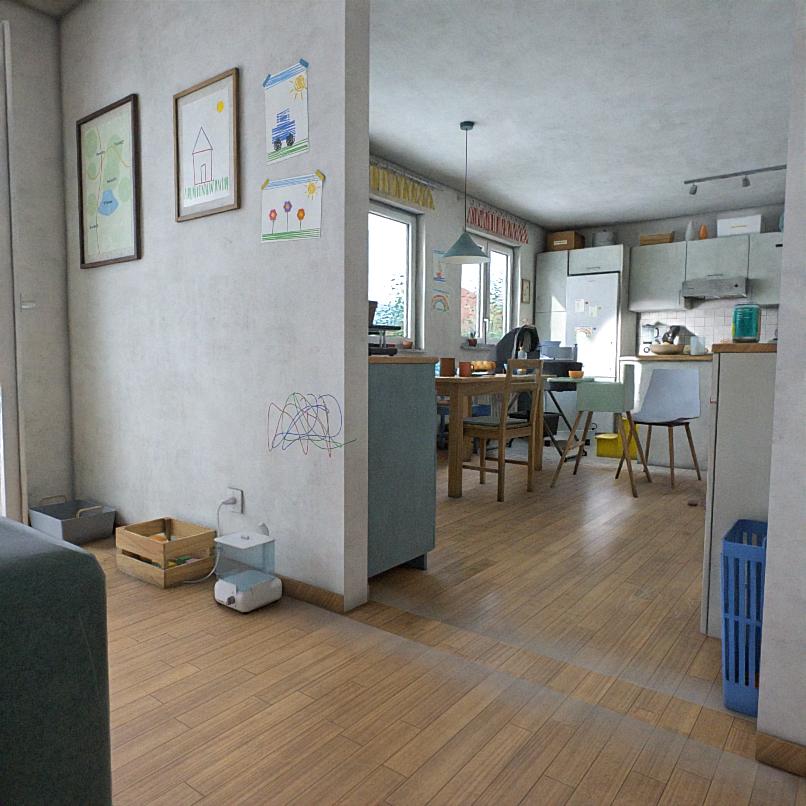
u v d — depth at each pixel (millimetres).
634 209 6609
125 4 2627
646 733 1379
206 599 2127
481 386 3911
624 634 1880
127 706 1468
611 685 1582
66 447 3127
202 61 2324
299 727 1390
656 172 5321
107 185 2780
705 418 4736
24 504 2309
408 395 2292
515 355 5775
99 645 777
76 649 750
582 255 7046
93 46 2808
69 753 750
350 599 2045
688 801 1166
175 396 2554
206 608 2050
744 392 1654
